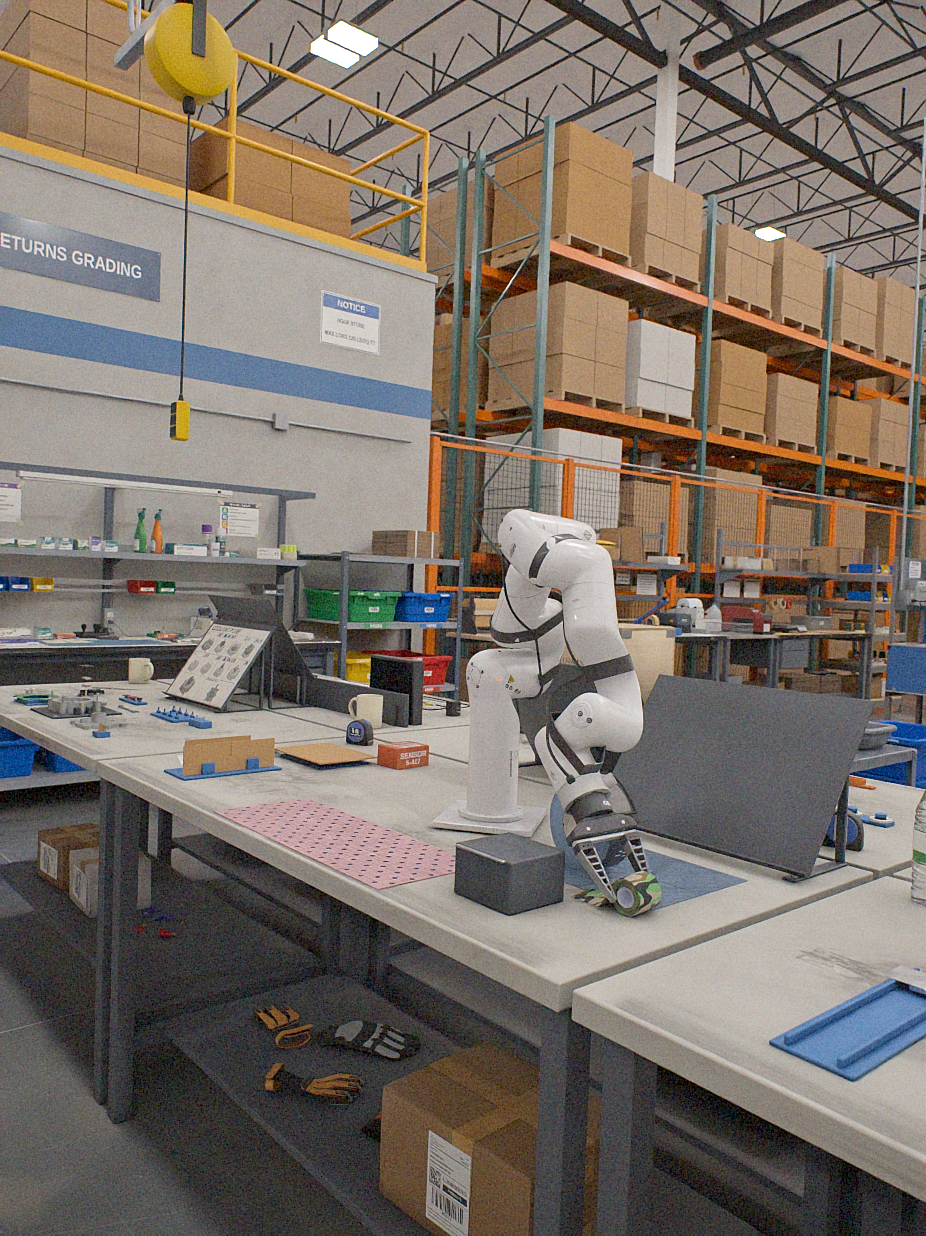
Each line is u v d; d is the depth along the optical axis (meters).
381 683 3.063
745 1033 0.984
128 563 5.802
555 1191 1.144
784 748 1.650
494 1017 2.433
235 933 2.932
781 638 9.031
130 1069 2.264
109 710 2.980
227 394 6.161
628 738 1.450
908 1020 0.996
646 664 4.765
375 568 6.983
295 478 6.515
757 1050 0.949
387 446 6.995
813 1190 1.584
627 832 1.401
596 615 1.471
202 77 2.679
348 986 2.584
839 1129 0.830
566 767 1.420
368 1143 1.874
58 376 5.483
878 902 1.418
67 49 5.856
